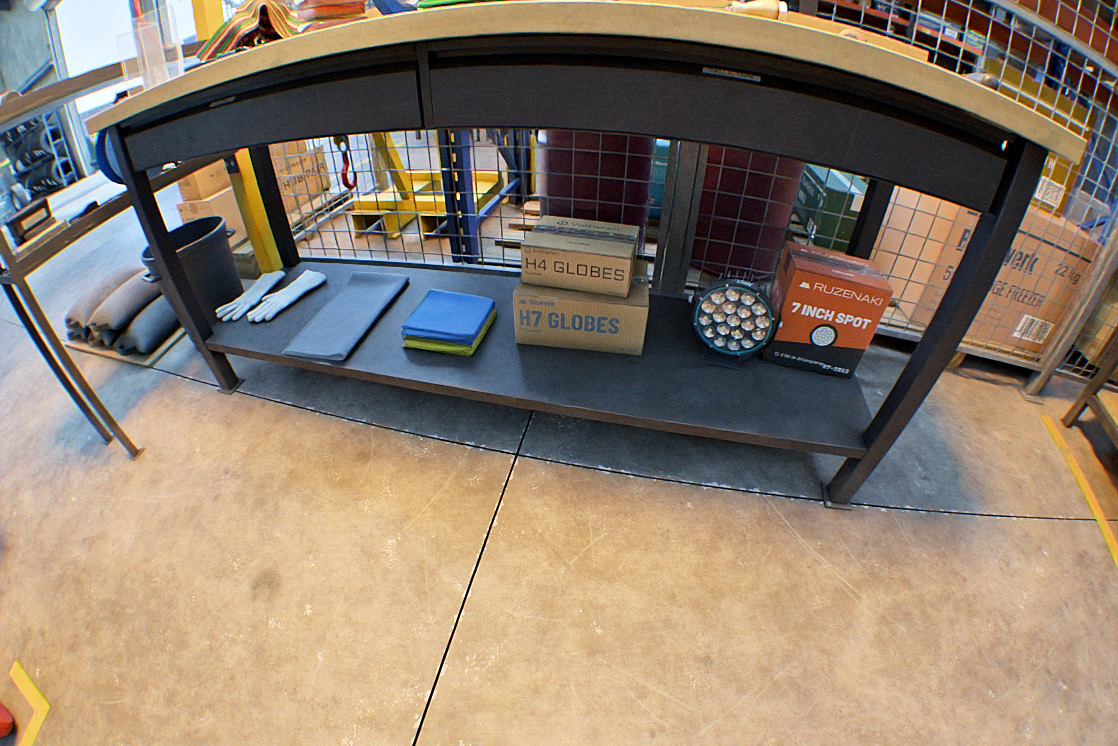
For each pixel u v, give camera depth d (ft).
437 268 4.885
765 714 1.990
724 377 3.197
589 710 2.073
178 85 1.699
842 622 2.365
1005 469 3.196
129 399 3.748
